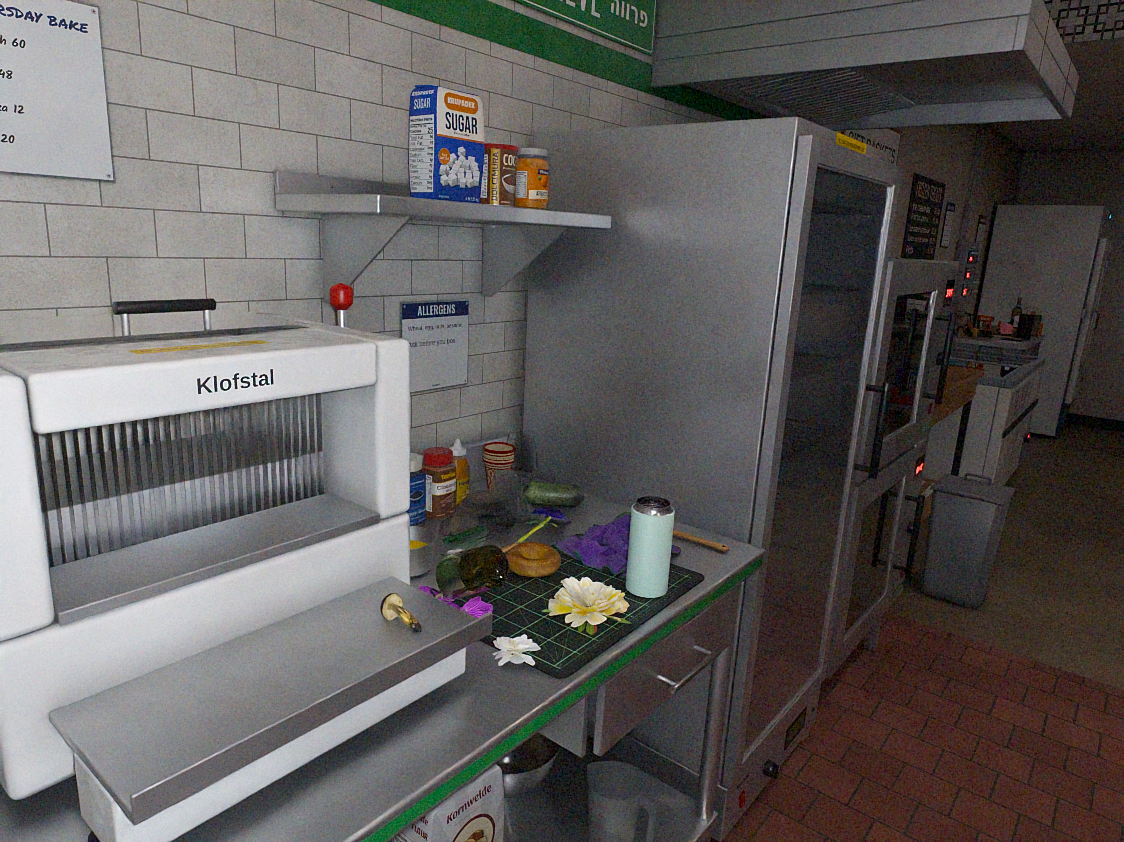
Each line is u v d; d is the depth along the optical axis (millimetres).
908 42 1735
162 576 833
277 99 1313
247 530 968
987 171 5987
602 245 1710
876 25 1772
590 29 1910
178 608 843
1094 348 6887
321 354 926
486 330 1833
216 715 762
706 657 1311
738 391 1551
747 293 1504
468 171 1422
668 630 1239
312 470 1104
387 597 954
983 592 3266
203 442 1153
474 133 1415
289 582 952
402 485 1071
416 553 1311
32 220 1066
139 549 897
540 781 1664
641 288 1662
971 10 1648
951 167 5076
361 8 1406
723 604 1419
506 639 1078
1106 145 6446
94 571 837
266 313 1239
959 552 3244
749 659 1648
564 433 1872
